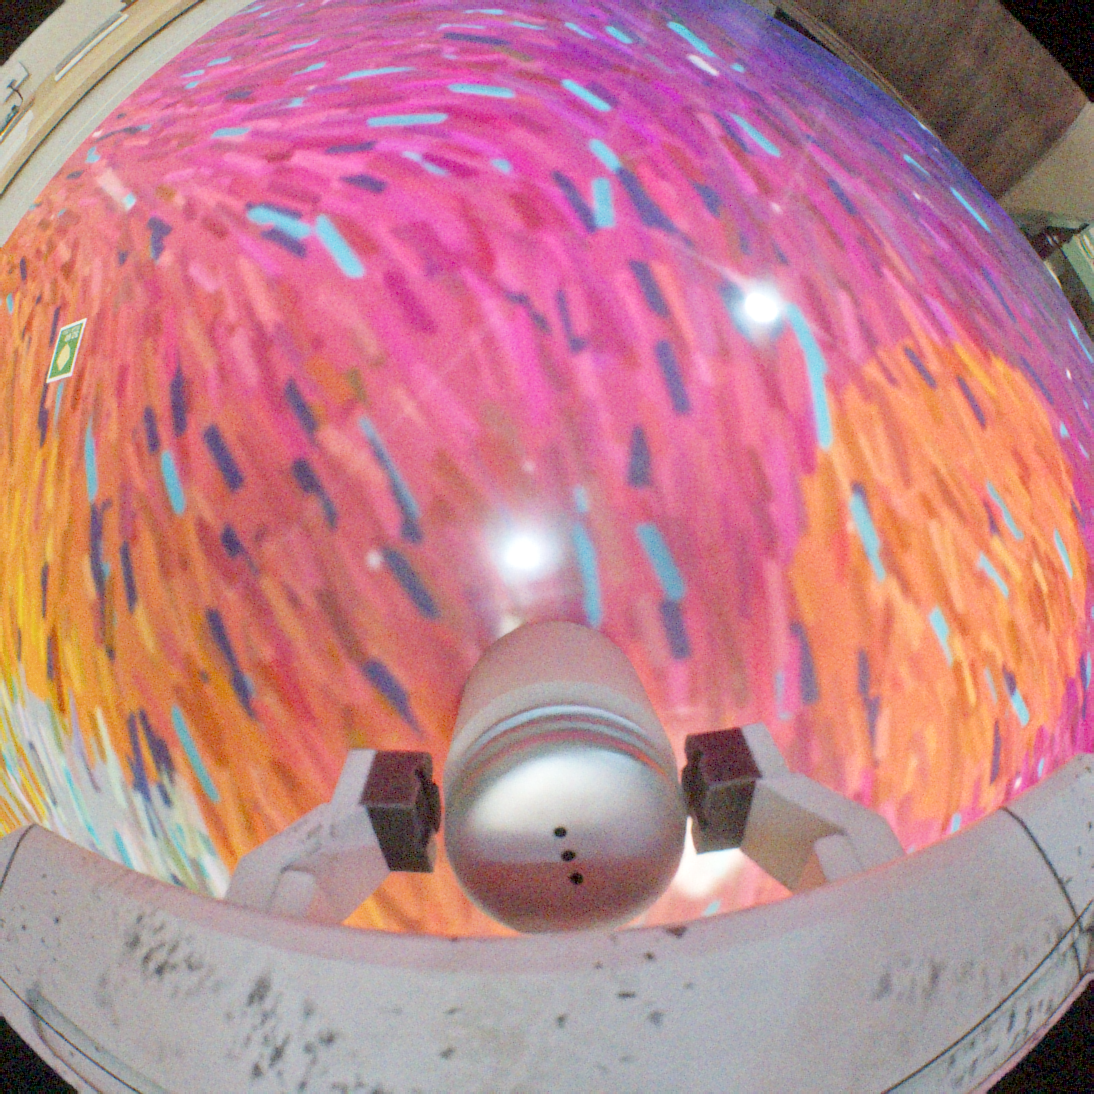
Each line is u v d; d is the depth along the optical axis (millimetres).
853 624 186
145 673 189
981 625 185
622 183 200
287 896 63
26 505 195
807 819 73
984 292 196
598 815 77
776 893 179
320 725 187
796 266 196
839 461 191
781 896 179
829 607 187
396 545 191
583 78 205
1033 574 186
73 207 210
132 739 187
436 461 192
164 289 201
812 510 189
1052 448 190
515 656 138
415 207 200
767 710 185
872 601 187
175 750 186
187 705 188
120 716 188
